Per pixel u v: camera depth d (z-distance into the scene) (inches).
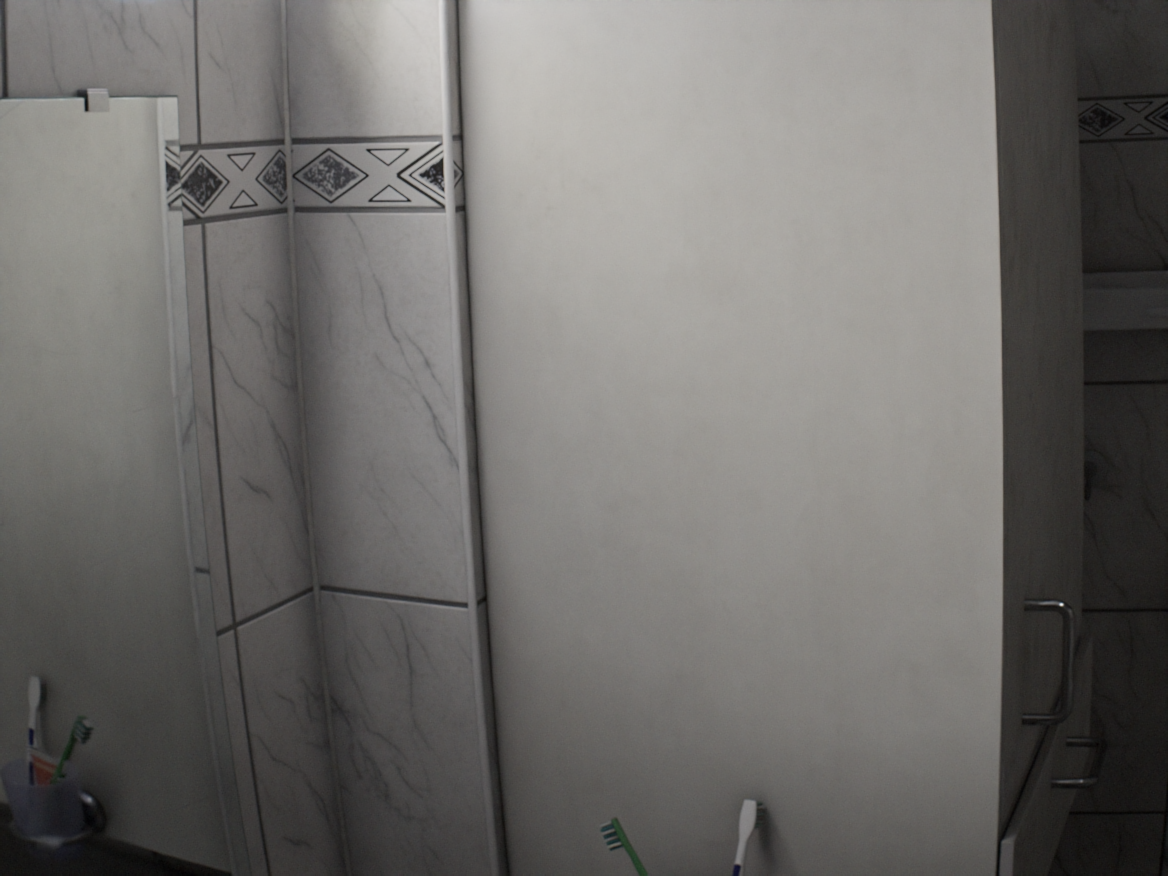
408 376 48.21
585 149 47.32
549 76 47.73
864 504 44.41
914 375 44.05
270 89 48.96
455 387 47.63
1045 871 49.60
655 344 46.51
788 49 45.40
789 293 45.25
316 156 49.36
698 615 45.91
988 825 42.89
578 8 47.47
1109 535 78.98
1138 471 78.62
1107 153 79.62
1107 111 79.66
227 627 44.68
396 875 48.29
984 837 42.91
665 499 46.32
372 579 48.57
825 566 44.72
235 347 46.39
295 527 48.51
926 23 44.16
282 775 46.17
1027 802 45.45
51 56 39.56
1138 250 78.99
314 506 49.27
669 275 46.41
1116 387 79.13
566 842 47.17
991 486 43.26
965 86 43.78
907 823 43.68
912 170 44.20
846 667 44.43
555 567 47.41
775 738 45.06
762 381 45.45
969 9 43.78
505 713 47.89
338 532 48.98
